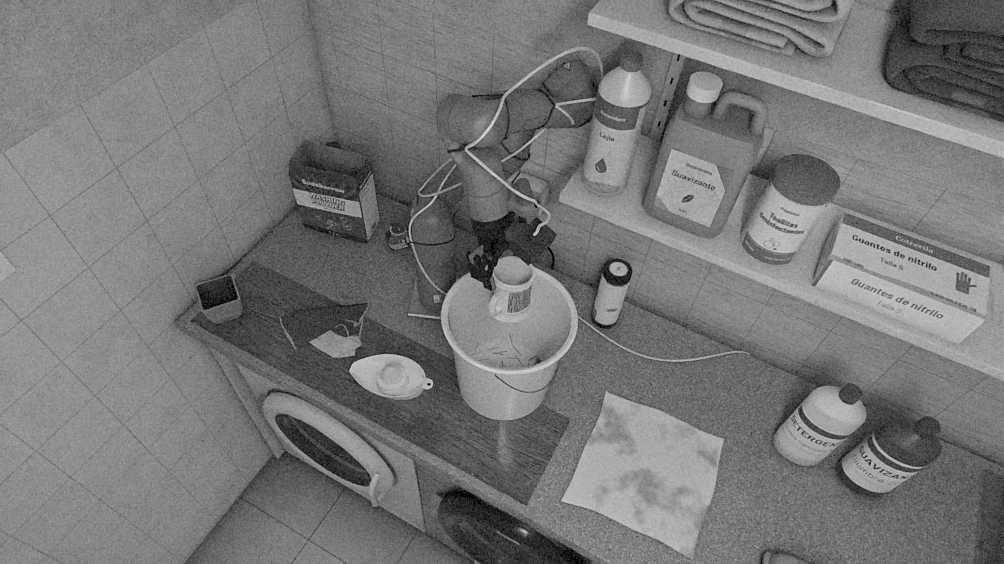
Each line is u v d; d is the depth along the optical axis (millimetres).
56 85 1087
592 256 1680
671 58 1188
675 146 1036
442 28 1395
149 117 1275
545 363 1230
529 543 1531
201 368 1741
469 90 1483
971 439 1489
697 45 875
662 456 1404
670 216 1143
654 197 1134
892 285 1012
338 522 2171
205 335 1542
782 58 865
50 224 1179
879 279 1016
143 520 1786
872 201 1194
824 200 987
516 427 1432
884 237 1072
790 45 865
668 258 1551
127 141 1252
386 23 1463
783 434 1388
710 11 887
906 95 825
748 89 1158
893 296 1026
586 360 1550
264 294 1622
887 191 1166
